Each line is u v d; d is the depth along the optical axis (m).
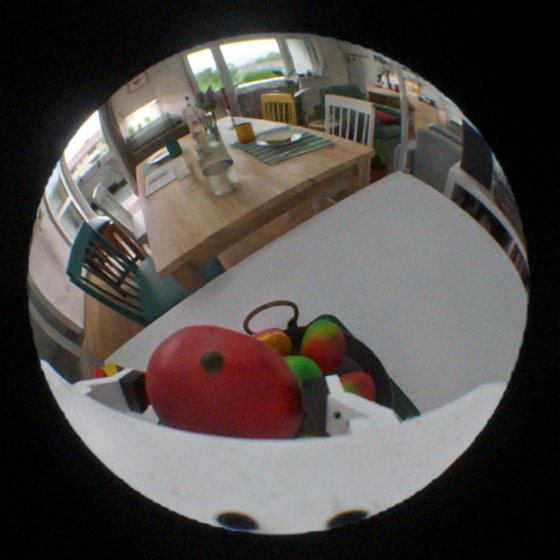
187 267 0.587
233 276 0.516
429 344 0.339
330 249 0.505
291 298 0.455
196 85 1.876
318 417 0.069
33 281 0.738
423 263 0.434
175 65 1.305
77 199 2.029
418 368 0.322
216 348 0.075
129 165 2.046
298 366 0.272
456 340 0.324
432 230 0.478
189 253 0.539
